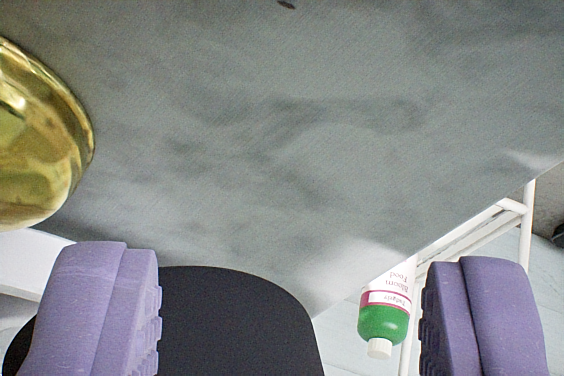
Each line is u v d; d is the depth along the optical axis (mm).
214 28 408
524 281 152
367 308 1857
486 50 395
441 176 464
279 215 509
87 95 455
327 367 2118
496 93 414
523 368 135
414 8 383
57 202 480
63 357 133
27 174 458
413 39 396
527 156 443
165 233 539
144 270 150
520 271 154
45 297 146
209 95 442
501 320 143
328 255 533
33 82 436
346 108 435
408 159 457
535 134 431
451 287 149
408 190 476
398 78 415
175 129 465
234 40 412
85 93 454
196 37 414
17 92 432
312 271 548
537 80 404
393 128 442
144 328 146
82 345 135
